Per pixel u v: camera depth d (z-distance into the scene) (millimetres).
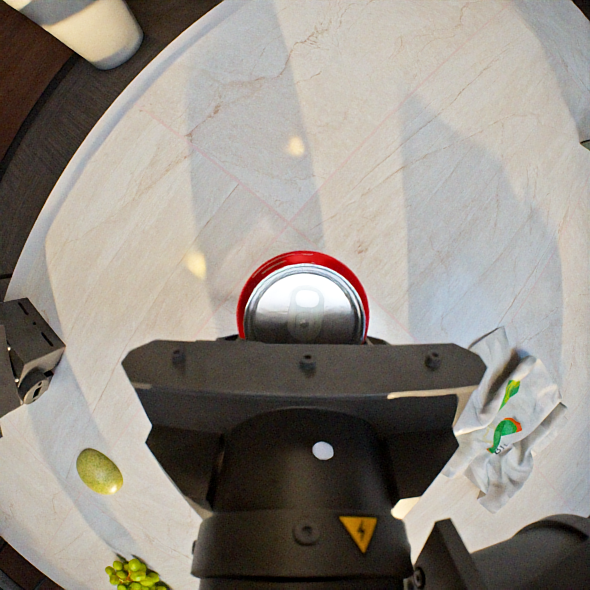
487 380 245
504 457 259
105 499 287
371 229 241
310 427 78
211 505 75
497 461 263
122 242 242
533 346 255
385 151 231
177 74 220
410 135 228
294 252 135
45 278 247
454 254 243
